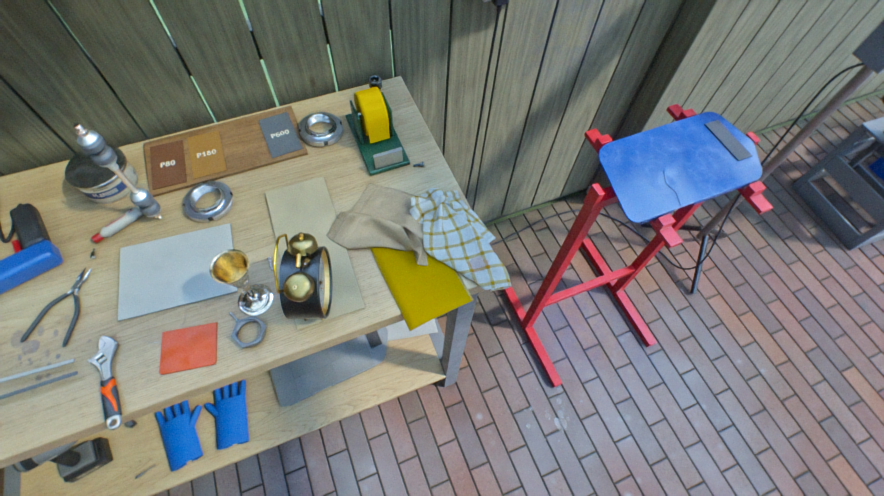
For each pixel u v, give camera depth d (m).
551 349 1.715
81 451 1.302
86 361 0.762
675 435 1.581
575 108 1.531
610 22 1.265
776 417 1.613
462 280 0.851
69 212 0.906
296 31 0.947
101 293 0.823
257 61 0.969
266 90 1.034
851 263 1.927
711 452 1.552
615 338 1.748
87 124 0.941
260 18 0.897
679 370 1.687
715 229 1.834
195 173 0.948
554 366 1.685
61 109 0.897
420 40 1.079
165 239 0.875
